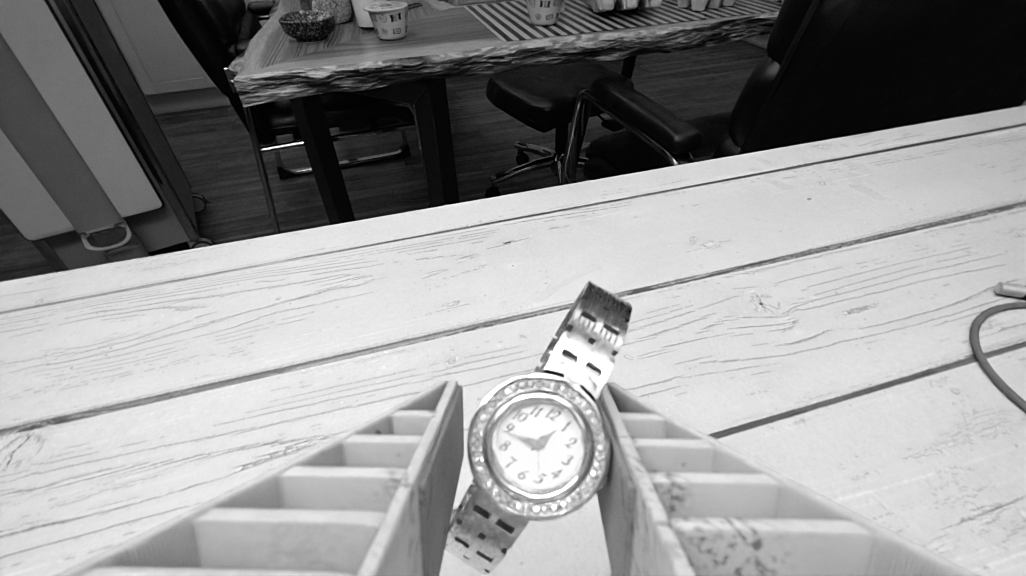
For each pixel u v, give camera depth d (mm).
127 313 310
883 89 648
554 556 191
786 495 64
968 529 194
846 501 204
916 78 652
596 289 98
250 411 249
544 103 1588
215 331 295
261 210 1985
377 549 51
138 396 258
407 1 1305
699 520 56
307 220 1914
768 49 691
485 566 87
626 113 904
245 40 1350
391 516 57
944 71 661
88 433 242
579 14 1114
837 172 421
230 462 227
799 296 302
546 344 278
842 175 417
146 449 234
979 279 309
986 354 262
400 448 76
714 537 55
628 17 1076
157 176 1510
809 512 61
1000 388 243
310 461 71
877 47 591
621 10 1095
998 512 199
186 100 2876
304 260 347
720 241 349
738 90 2873
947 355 262
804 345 271
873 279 312
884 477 212
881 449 222
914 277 312
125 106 1377
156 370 272
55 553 198
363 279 329
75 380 268
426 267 336
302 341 286
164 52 2643
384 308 306
